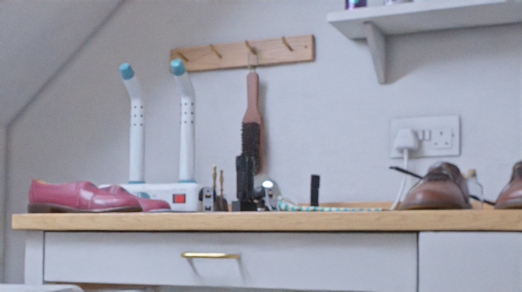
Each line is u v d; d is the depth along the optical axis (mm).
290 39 2030
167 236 1591
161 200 1770
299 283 1470
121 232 1638
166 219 1572
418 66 1906
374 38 1845
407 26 1858
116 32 2272
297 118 2030
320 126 2003
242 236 1523
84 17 2221
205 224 1535
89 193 1688
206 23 2151
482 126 1838
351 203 1930
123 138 2248
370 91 1953
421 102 1899
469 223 1328
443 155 1867
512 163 1807
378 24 1846
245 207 1579
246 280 1515
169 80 2193
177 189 1848
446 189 1437
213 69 2130
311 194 1910
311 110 2015
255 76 2042
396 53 1929
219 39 2133
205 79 2146
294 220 1459
